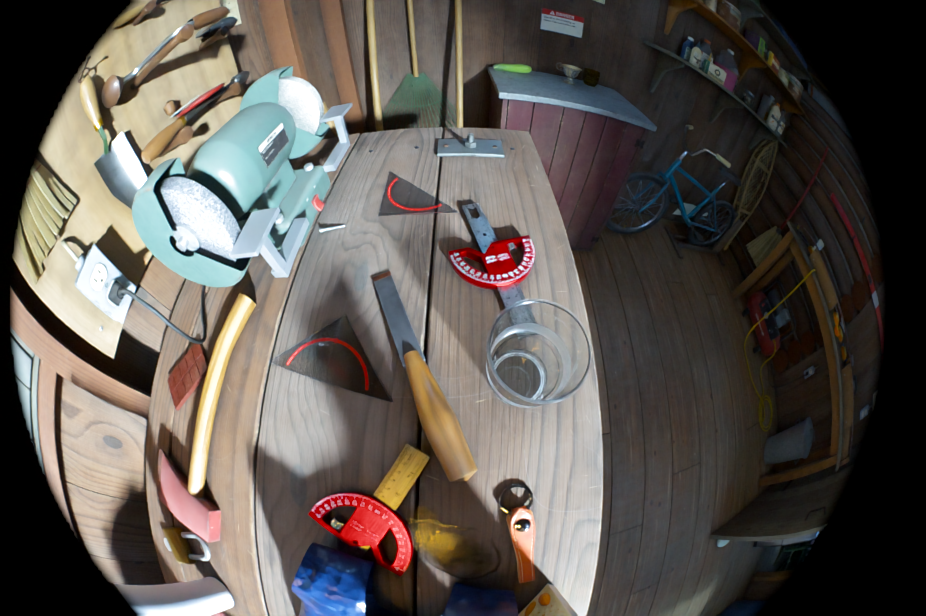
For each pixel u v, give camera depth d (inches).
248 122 9.18
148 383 11.33
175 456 8.05
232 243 8.89
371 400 10.25
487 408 10.02
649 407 40.82
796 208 24.17
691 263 56.83
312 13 21.88
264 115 9.90
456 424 8.88
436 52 35.29
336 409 10.05
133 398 7.94
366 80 39.81
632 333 48.27
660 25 18.94
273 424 9.62
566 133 34.26
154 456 7.66
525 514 7.63
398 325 11.26
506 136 19.38
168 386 10.00
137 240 8.52
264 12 12.77
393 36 31.84
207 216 7.38
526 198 15.48
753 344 43.54
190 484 6.78
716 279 54.22
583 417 9.60
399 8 26.56
